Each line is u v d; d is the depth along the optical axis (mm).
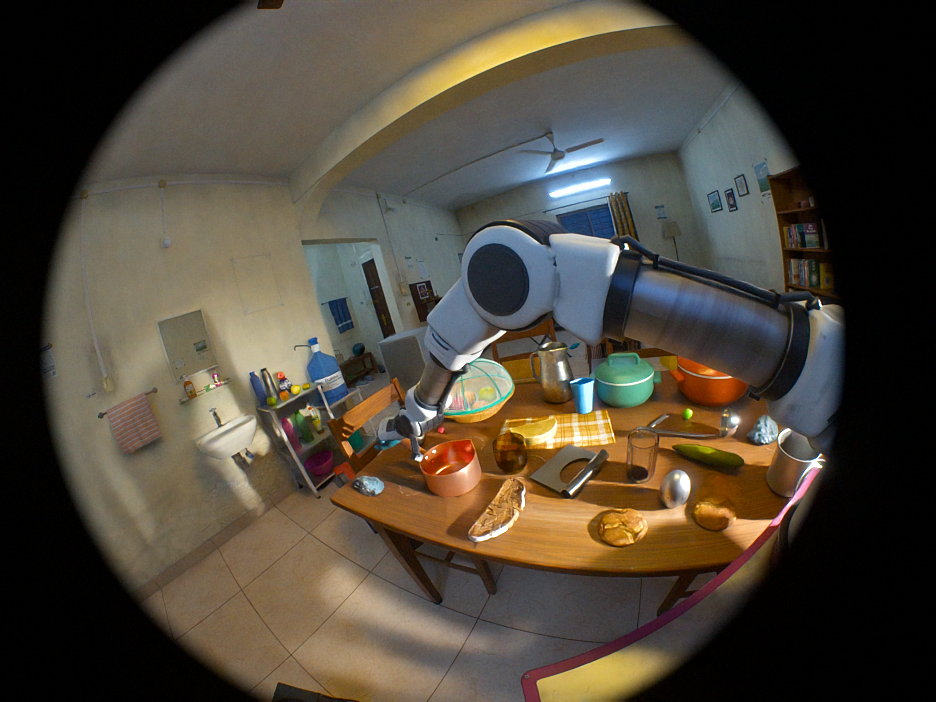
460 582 899
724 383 439
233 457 1491
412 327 3545
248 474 1562
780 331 83
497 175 3644
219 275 1561
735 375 118
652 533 294
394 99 1339
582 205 3998
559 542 363
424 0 610
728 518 222
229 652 443
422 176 3133
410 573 746
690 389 533
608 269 158
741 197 1576
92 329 727
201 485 1234
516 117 2024
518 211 4601
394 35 841
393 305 3351
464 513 504
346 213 2729
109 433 763
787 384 79
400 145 2215
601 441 579
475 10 710
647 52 850
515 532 418
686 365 550
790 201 799
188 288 1350
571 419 720
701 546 219
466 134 2263
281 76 875
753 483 243
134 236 955
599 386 717
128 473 811
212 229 1489
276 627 659
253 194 1775
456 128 2110
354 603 840
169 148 880
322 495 1750
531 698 94
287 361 2029
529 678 116
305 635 643
